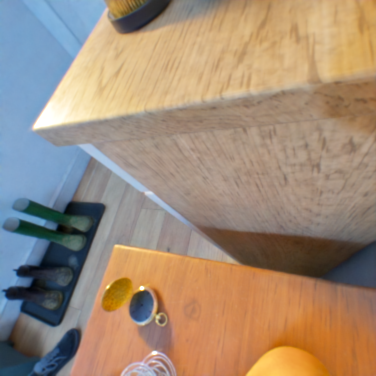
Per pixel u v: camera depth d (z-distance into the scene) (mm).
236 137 127
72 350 1107
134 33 159
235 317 211
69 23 1455
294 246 350
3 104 1302
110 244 1357
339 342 175
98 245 1391
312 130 110
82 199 1654
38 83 1478
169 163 174
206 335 214
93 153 190
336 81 76
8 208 1339
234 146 136
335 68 77
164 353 221
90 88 147
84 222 1447
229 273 231
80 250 1424
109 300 238
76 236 1427
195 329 220
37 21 1462
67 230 1557
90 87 148
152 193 262
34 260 1467
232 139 130
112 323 257
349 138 110
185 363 210
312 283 199
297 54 87
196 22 131
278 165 145
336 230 240
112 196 1541
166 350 222
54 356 1083
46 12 1400
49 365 1064
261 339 196
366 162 124
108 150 175
